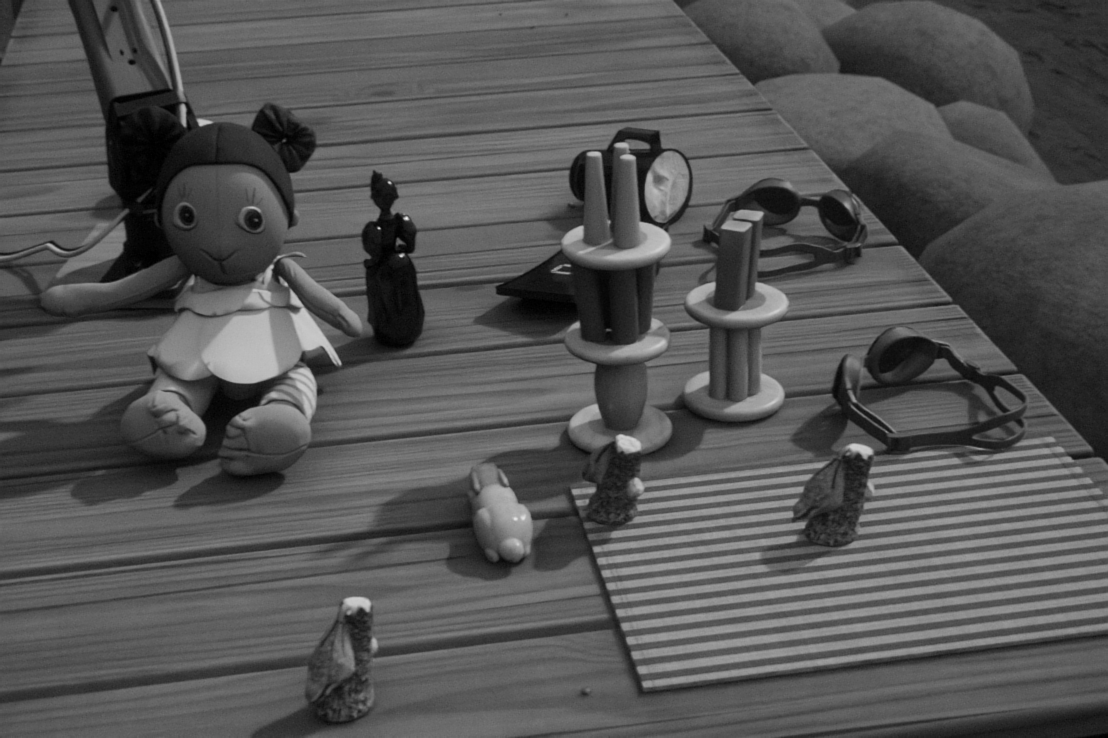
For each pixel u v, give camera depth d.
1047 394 2.337
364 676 1.078
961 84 4.093
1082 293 2.370
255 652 1.144
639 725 1.067
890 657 1.113
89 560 1.251
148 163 1.415
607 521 1.262
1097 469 1.324
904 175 2.893
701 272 1.680
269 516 1.297
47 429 1.430
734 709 1.078
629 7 2.549
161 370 1.523
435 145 2.030
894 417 1.407
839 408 1.423
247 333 1.410
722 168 1.935
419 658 1.134
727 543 1.237
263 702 1.097
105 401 1.472
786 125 2.059
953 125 3.850
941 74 4.100
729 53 3.869
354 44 2.414
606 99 2.162
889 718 1.066
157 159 1.413
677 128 2.060
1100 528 1.241
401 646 1.150
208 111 2.165
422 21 2.513
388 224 1.514
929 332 1.546
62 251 1.684
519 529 1.224
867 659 1.111
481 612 1.178
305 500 1.316
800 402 1.434
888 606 1.162
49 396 1.483
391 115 2.130
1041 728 1.074
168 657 1.142
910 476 1.313
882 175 2.914
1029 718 1.069
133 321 1.616
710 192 1.870
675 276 1.673
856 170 3.004
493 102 2.164
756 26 3.898
